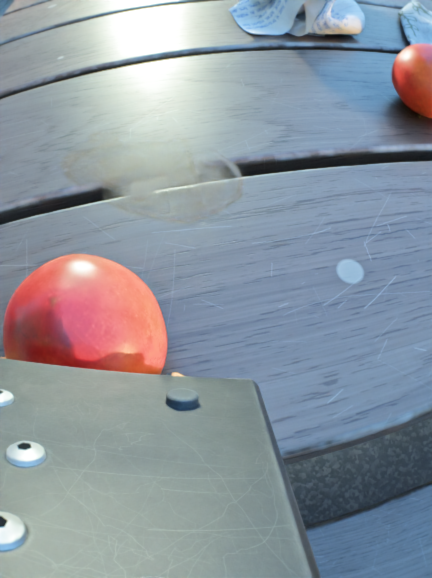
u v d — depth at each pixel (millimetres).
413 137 226
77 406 66
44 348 102
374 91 254
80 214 191
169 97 244
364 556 331
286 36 301
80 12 362
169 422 64
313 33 302
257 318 161
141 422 63
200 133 222
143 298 122
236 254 177
